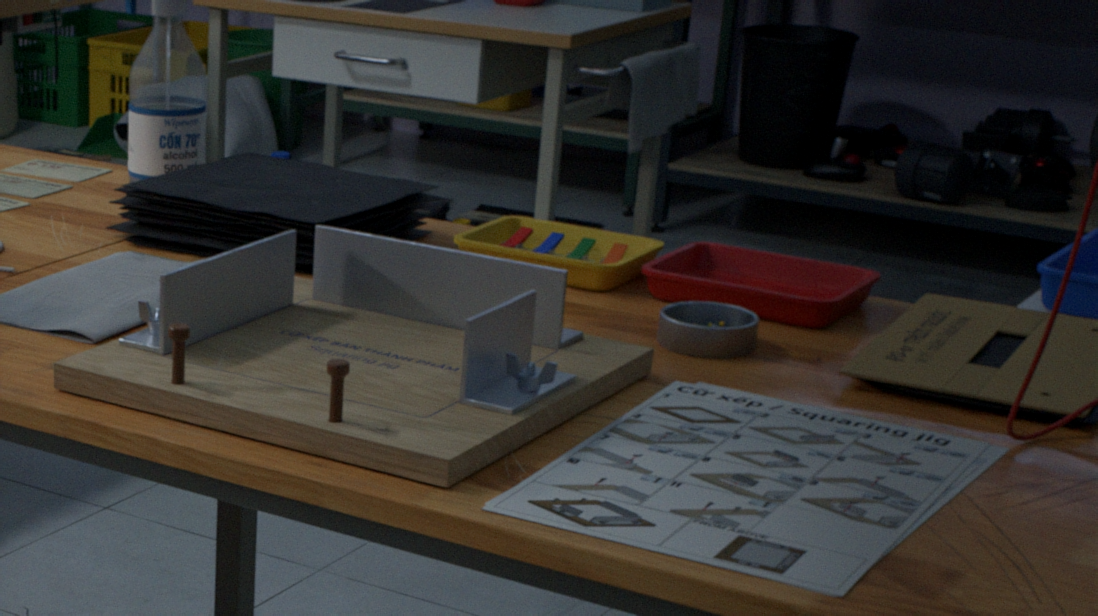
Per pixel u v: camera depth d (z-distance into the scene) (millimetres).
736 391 1388
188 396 1307
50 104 6041
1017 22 4906
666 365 1442
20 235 1760
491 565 1217
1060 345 1455
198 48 6235
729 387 1398
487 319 1292
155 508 3252
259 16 6186
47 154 2063
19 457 3459
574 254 1664
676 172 4842
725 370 1433
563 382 1327
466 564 1228
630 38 3283
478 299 1430
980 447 1289
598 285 1605
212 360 1375
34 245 1730
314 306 1496
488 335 1299
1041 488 1227
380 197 1701
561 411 1314
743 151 4859
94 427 1324
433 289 1450
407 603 2926
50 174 1970
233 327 1446
